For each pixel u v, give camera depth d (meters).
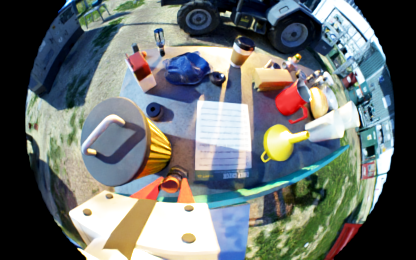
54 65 0.813
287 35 1.455
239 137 0.321
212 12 1.197
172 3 1.197
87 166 0.089
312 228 0.862
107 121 0.090
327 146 0.371
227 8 1.405
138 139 0.114
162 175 0.261
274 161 0.315
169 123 0.305
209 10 1.166
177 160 0.280
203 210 0.057
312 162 0.334
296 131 0.361
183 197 0.101
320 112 0.351
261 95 0.380
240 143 0.316
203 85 0.356
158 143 0.167
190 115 0.321
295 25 1.248
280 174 0.304
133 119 0.120
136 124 0.119
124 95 0.308
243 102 0.359
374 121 1.179
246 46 0.298
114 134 0.110
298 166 0.321
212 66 0.378
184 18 1.250
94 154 0.095
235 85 0.375
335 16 1.469
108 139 0.107
